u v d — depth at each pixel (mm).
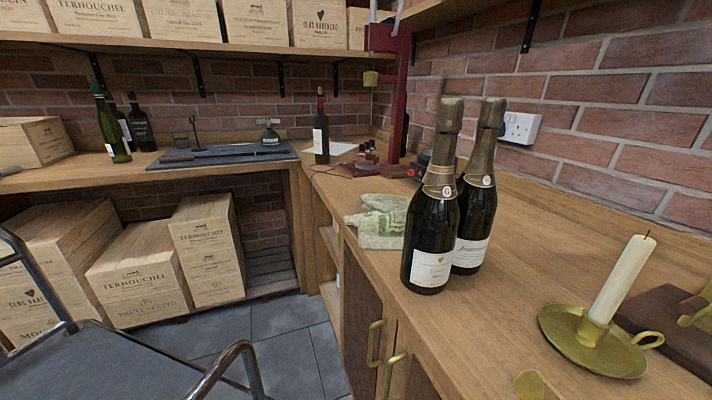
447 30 1064
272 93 1590
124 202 1555
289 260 1861
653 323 374
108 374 908
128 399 837
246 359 630
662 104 534
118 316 1293
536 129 773
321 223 1420
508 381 321
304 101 1672
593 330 347
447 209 383
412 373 475
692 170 508
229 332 1396
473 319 406
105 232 1407
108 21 985
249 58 1455
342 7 1232
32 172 1039
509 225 684
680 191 529
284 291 1596
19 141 1041
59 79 1249
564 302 441
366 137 1820
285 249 1985
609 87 609
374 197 724
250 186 1776
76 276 1162
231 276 1452
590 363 339
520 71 804
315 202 1355
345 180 993
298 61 1567
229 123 1575
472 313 417
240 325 1437
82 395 846
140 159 1233
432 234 394
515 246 594
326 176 1034
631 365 338
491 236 633
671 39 511
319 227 1415
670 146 534
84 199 1479
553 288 471
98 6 961
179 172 1095
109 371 918
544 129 763
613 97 604
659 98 537
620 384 319
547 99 741
